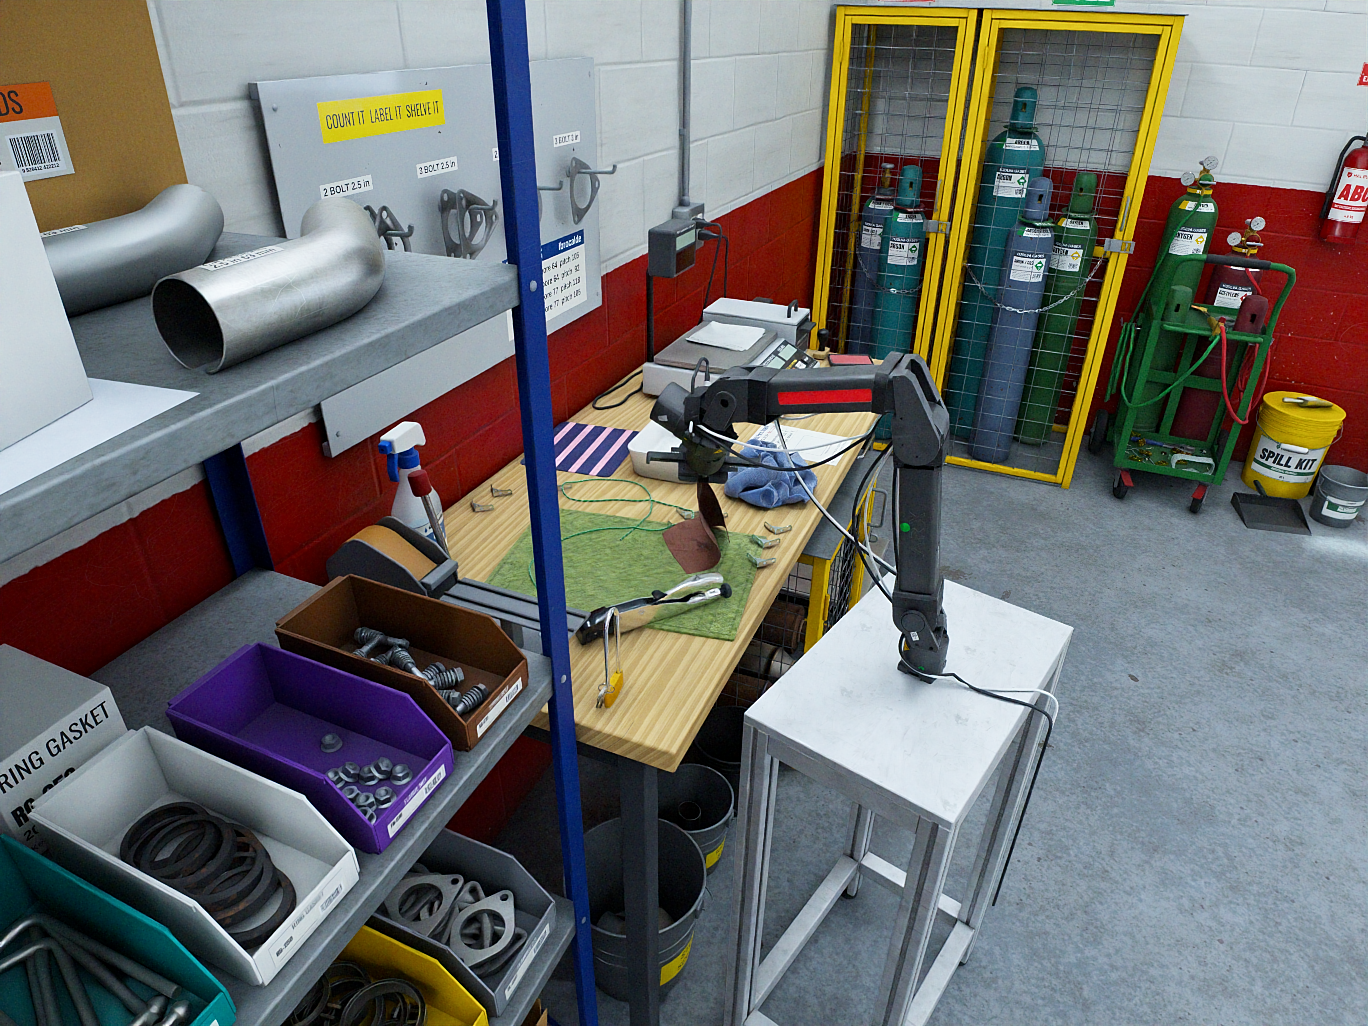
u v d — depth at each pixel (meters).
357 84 1.133
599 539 1.462
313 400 0.556
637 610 1.234
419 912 1.166
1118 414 3.613
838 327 4.261
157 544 1.023
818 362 2.129
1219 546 3.163
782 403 1.106
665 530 1.490
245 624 1.045
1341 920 1.811
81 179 0.741
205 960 0.666
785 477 1.579
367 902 0.725
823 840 2.013
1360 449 3.565
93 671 0.976
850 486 2.143
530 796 2.120
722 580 1.288
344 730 0.886
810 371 1.101
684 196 2.207
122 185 0.776
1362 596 2.884
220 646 1.007
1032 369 3.728
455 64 1.331
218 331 0.571
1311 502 3.467
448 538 1.468
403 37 1.217
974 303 3.367
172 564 1.048
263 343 0.547
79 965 0.653
